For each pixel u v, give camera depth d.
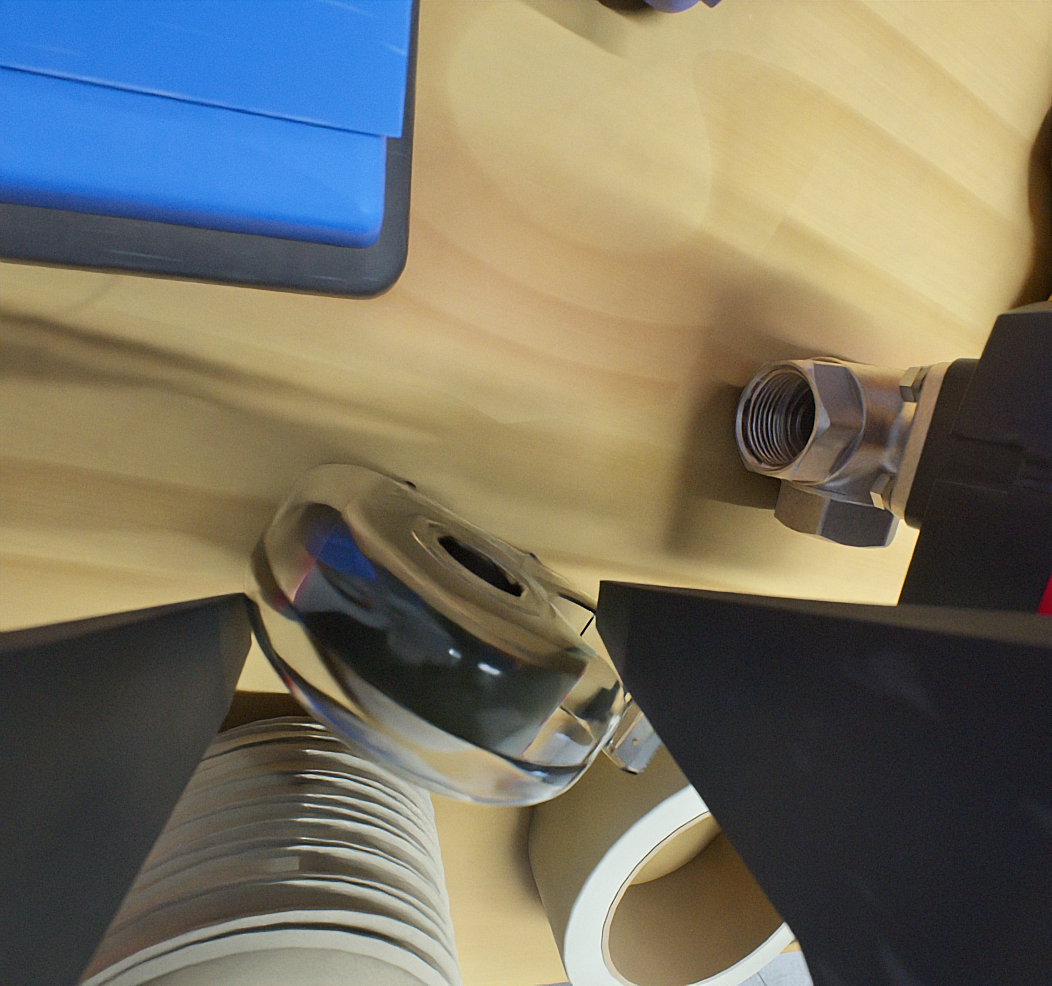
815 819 0.056
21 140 0.069
